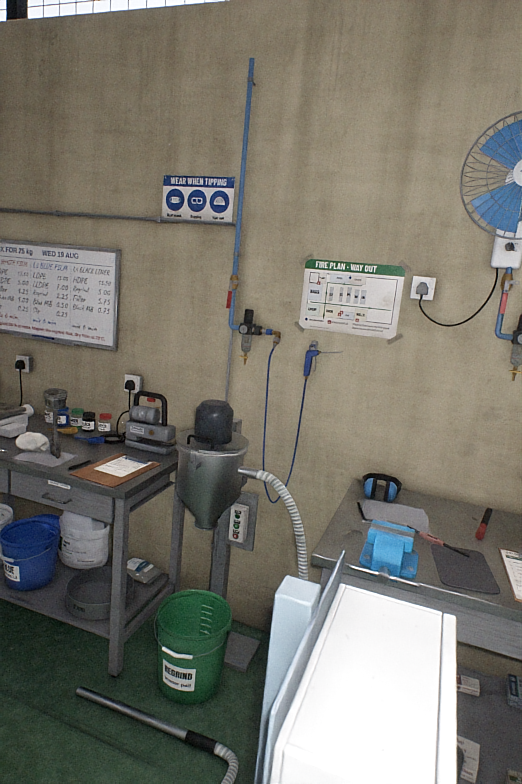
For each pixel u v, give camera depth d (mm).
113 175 2470
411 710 470
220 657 2126
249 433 2439
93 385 2709
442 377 2096
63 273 2647
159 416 2443
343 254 2155
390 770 410
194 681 2074
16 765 1788
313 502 2381
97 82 2421
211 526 2091
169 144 2346
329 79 2064
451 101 1928
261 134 2194
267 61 2137
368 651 541
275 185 2208
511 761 1770
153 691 2155
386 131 2022
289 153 2166
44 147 2580
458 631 1521
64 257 2629
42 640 2381
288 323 2286
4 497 2934
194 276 2408
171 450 2435
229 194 2282
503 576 1593
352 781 401
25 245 2702
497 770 1731
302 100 2113
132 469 2188
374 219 2090
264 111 2174
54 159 2571
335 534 1757
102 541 2635
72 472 2101
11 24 2532
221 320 2396
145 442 2446
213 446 1931
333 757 416
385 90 2000
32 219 2675
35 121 2574
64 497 2118
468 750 1744
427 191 2006
